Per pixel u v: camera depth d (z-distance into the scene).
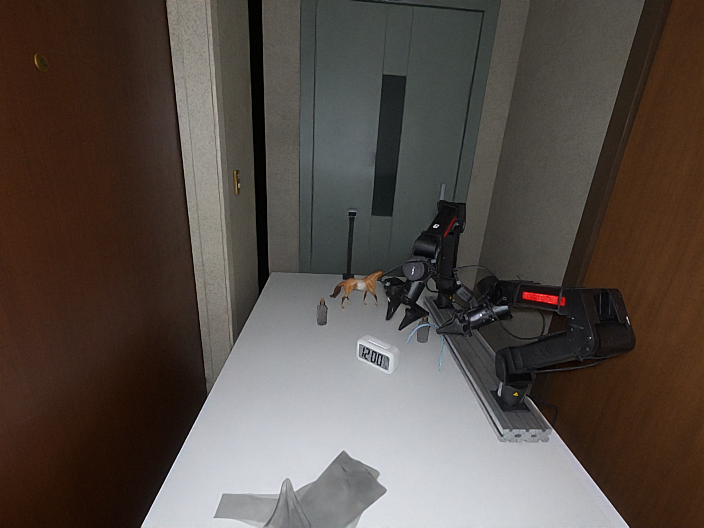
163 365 0.974
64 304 0.606
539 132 1.418
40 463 0.571
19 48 0.500
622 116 0.966
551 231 1.308
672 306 0.816
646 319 0.882
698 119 0.776
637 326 0.907
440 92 1.634
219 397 0.848
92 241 0.668
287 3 1.505
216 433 0.744
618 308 0.582
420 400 0.882
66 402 0.621
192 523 0.567
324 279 1.644
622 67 1.009
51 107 0.560
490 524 0.595
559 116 1.292
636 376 0.903
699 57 0.780
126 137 0.759
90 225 0.661
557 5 1.336
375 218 1.833
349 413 0.824
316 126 1.665
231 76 1.143
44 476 0.580
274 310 1.307
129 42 0.754
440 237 0.942
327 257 1.899
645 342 0.882
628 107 0.947
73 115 0.606
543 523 0.603
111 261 0.727
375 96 1.629
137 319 0.834
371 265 1.925
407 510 0.610
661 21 0.870
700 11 0.783
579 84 1.190
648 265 0.883
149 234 0.870
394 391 0.909
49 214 0.566
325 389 0.900
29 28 0.514
